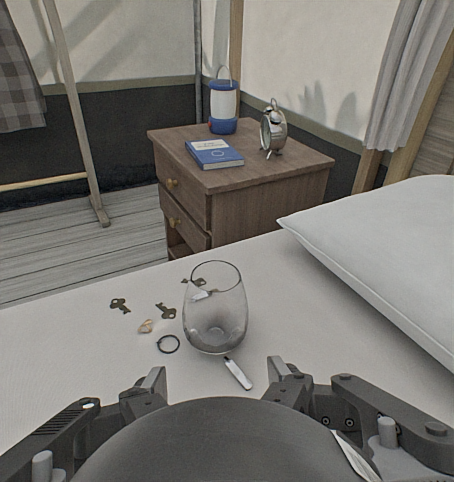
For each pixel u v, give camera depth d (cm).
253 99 154.8
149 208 189.1
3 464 10.6
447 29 67.7
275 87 140.2
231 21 145.8
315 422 7.1
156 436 6.0
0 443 37.1
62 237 165.5
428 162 82.2
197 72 188.0
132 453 5.7
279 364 17.8
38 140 175.0
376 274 46.7
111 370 43.8
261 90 148.3
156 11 169.6
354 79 106.2
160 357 45.4
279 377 16.2
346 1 102.0
